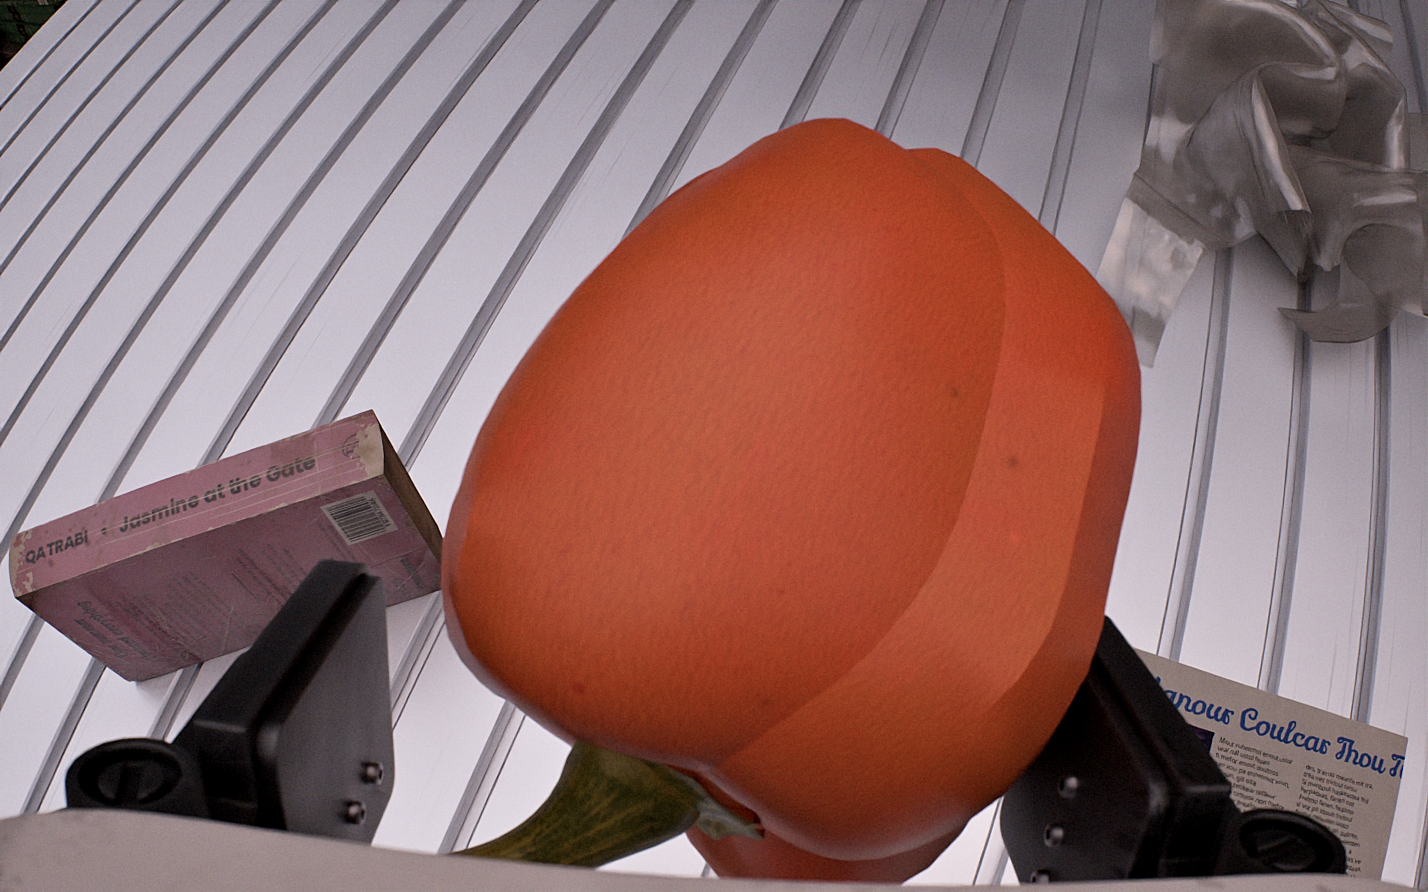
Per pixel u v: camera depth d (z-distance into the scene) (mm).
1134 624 446
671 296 96
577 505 90
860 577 92
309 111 631
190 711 442
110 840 50
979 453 99
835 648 92
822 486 91
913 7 653
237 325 548
